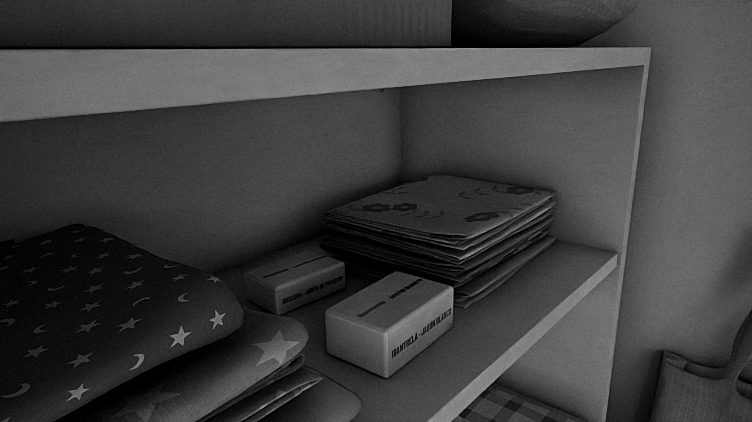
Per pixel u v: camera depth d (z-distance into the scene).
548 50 0.375
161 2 0.174
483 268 0.507
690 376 0.609
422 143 0.771
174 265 0.305
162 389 0.244
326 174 0.690
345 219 0.566
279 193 0.635
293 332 0.286
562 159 0.640
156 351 0.233
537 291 0.524
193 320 0.248
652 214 0.631
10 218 0.426
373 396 0.367
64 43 0.155
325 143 0.679
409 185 0.685
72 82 0.147
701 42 0.561
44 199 0.443
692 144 0.588
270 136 0.610
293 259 0.536
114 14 0.164
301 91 0.210
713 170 0.580
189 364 0.267
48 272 0.326
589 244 0.643
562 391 0.713
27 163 0.429
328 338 0.412
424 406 0.356
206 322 0.252
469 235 0.485
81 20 0.157
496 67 0.323
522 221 0.573
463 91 0.707
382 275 0.552
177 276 0.285
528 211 0.589
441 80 0.281
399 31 0.268
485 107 0.692
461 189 0.670
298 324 0.292
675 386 0.623
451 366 0.401
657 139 0.610
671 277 0.634
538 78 0.637
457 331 0.451
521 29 0.394
